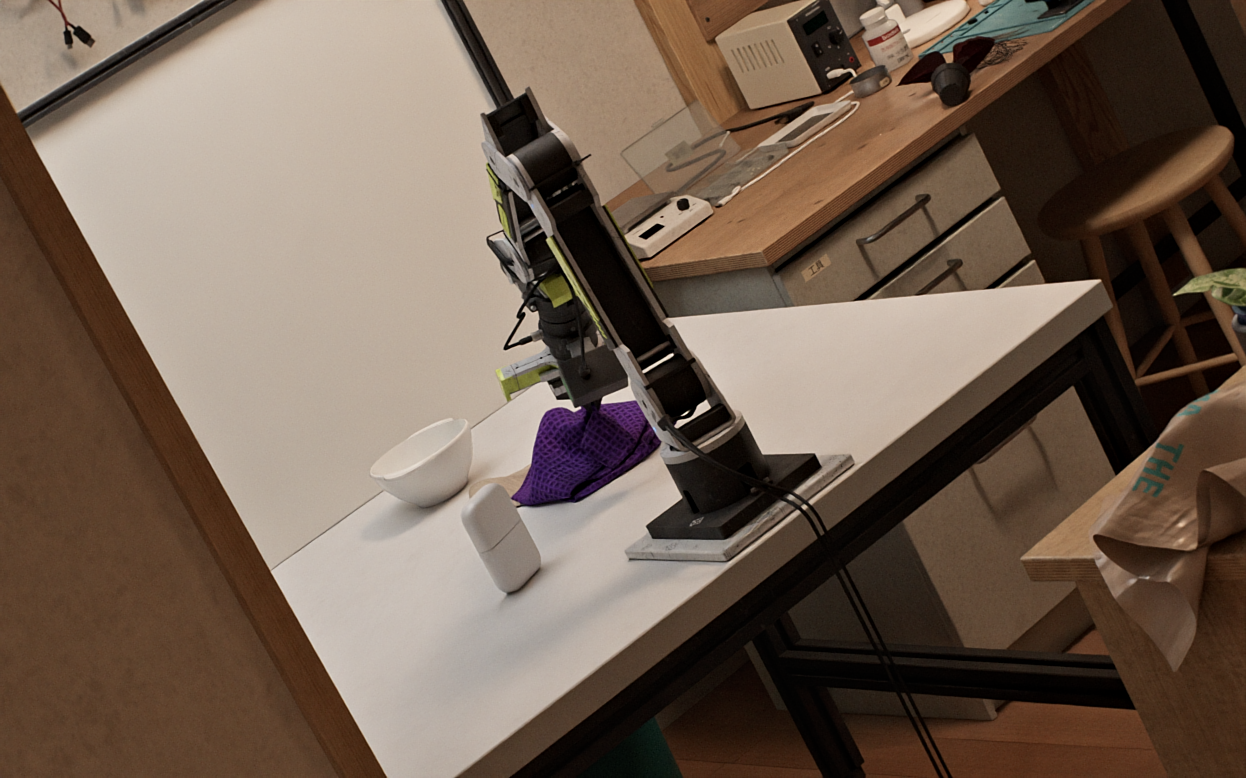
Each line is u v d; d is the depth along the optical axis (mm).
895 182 4589
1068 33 4524
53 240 1522
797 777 4583
